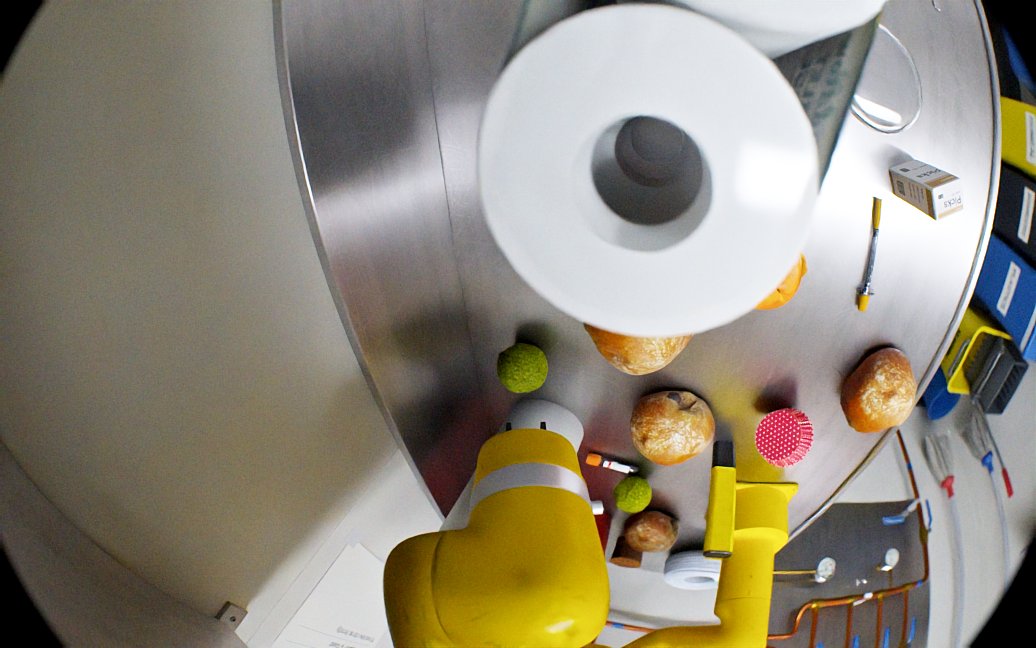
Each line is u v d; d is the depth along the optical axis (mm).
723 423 361
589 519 168
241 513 172
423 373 358
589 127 87
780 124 65
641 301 109
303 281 222
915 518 454
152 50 73
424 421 369
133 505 93
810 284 244
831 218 208
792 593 497
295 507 221
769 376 306
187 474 136
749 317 287
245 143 156
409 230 304
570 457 230
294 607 200
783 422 282
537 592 116
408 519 378
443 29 249
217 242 155
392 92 244
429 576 132
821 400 289
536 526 150
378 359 291
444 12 239
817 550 570
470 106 286
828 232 214
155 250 117
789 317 268
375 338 284
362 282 261
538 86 86
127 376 104
